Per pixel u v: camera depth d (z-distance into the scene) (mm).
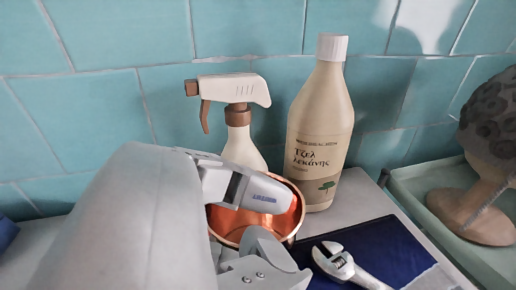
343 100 274
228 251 149
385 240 329
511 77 287
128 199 52
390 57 363
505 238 358
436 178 509
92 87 274
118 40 253
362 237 335
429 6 328
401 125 465
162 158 80
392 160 525
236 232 340
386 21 325
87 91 275
